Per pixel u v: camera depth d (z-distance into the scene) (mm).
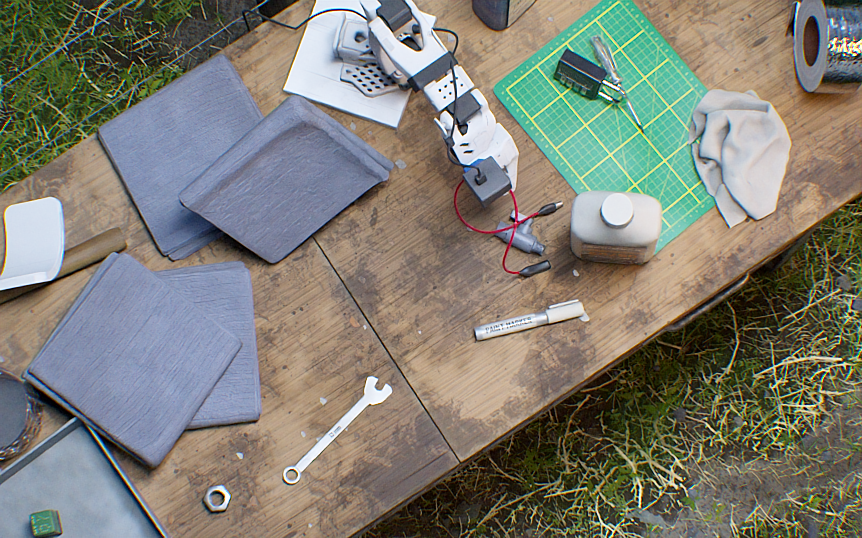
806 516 3231
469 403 2423
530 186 2473
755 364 3280
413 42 2361
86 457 2415
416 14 2249
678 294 2444
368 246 2462
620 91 2441
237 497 2406
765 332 3289
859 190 2465
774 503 3236
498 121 2489
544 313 2426
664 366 3282
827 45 2366
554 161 2475
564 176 2471
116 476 2410
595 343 2434
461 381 2428
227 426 2423
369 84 2469
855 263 3308
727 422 3262
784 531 3227
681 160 2472
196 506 2405
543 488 3247
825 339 3285
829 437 3254
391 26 2248
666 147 2476
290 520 2400
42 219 2454
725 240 2456
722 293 2539
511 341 2437
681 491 3242
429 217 2467
